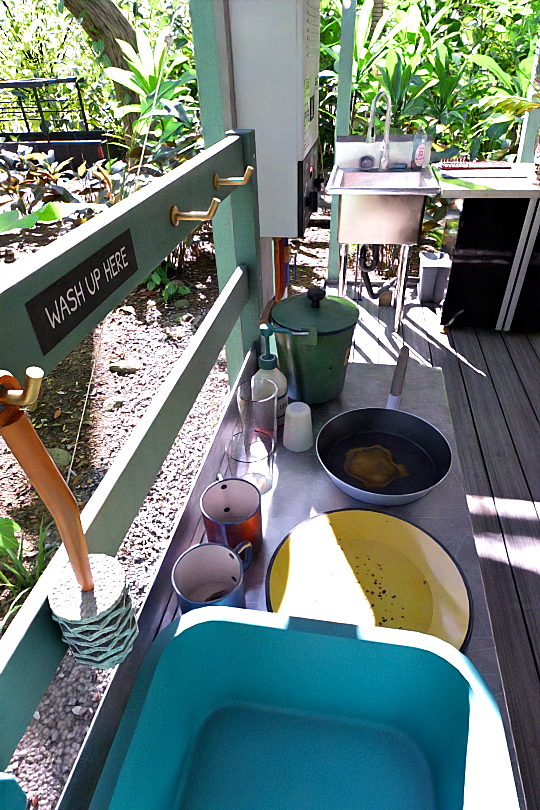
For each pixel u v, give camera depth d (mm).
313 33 991
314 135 1147
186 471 2320
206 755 489
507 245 2553
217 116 1063
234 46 891
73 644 381
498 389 2467
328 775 472
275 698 515
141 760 401
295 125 949
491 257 2603
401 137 2812
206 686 505
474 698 407
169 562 626
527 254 2532
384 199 2529
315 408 963
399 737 495
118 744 386
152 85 4711
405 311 3233
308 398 966
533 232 2465
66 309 363
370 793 459
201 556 615
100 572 381
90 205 2887
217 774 476
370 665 462
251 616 469
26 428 277
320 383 938
